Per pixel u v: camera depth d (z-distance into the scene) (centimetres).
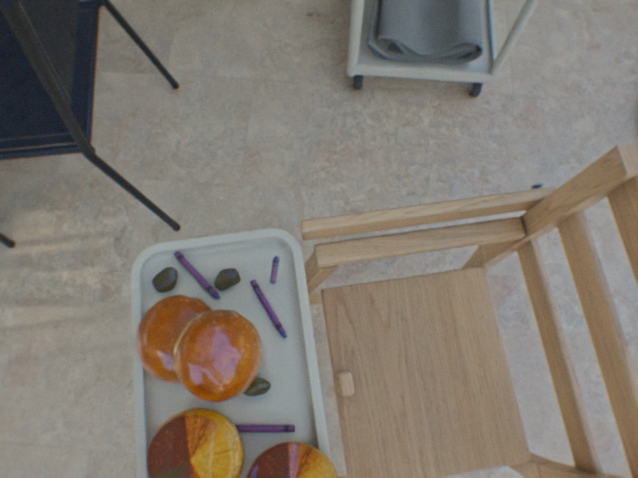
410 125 154.5
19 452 123.1
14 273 138.3
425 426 72.9
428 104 157.0
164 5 169.5
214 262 62.3
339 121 154.8
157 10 168.8
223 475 48.9
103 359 130.8
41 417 125.9
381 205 145.7
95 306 135.4
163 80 159.4
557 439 125.1
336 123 154.5
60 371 129.7
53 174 148.4
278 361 58.4
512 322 134.8
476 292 79.5
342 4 170.0
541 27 167.6
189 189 146.9
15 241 141.3
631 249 49.3
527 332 133.9
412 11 147.0
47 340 132.3
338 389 63.5
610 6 171.1
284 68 161.1
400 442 72.2
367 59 147.4
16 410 126.4
